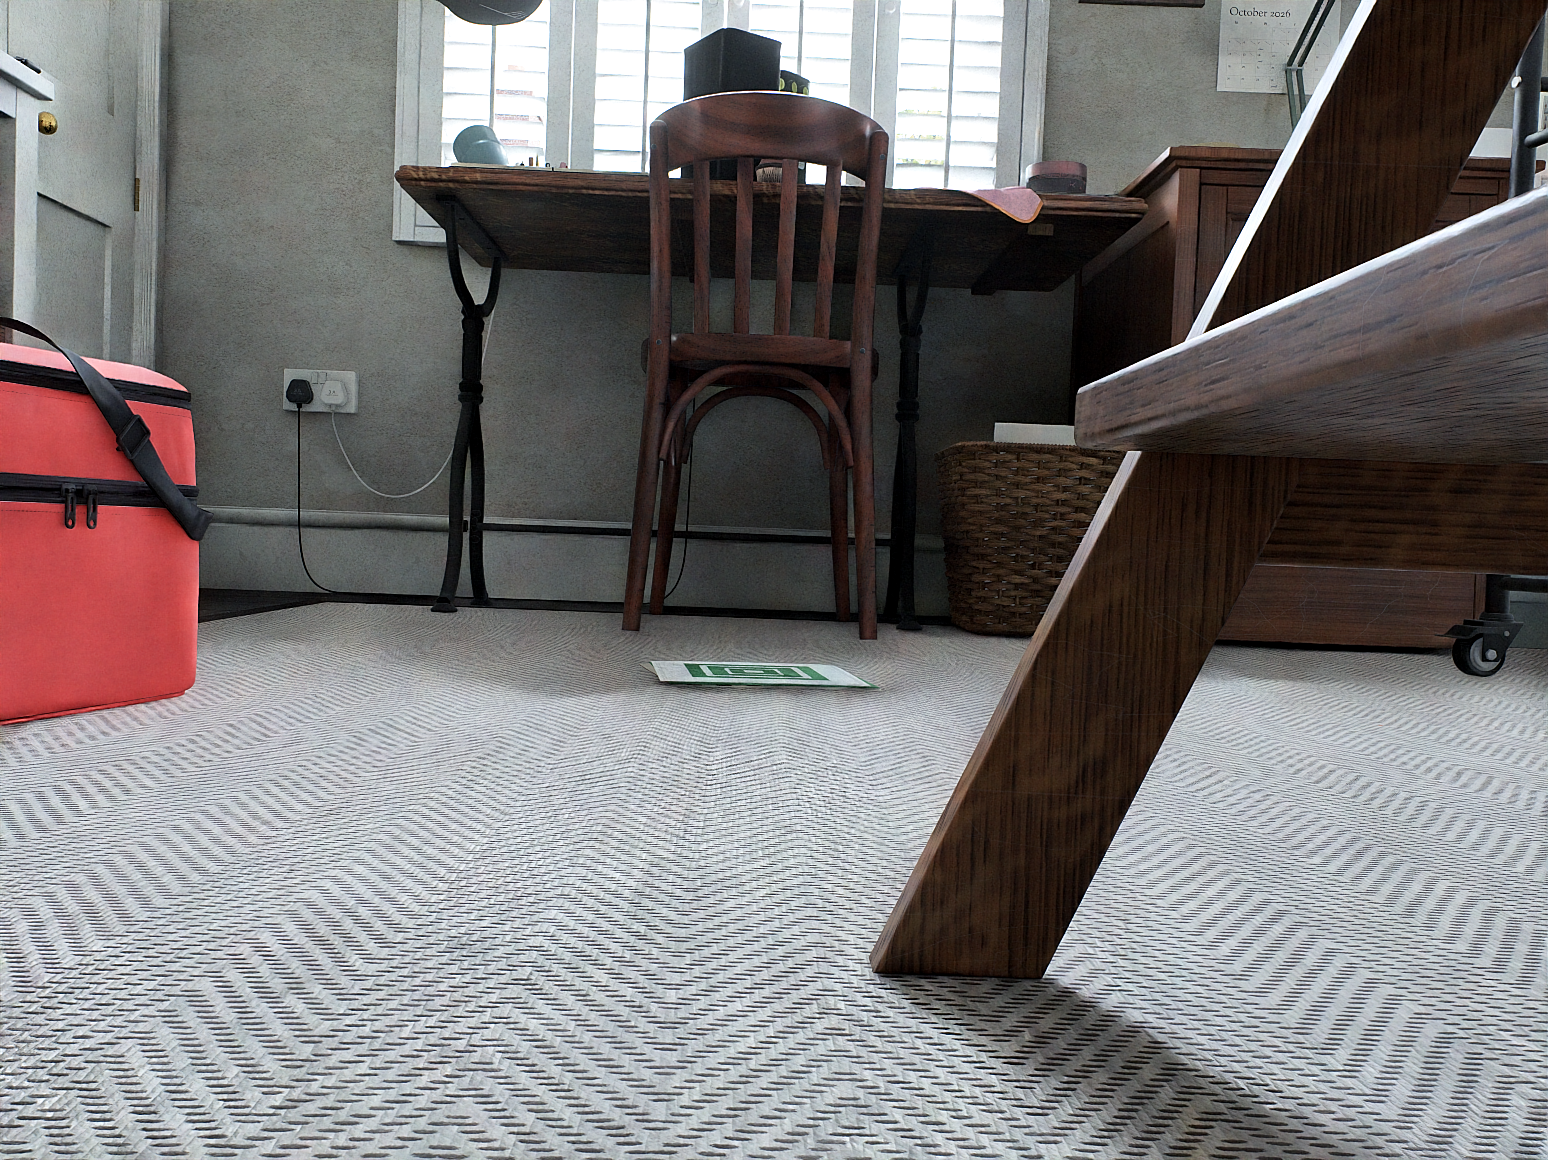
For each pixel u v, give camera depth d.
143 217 2.733
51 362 0.986
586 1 2.822
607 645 1.787
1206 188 2.173
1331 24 2.893
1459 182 2.183
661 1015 0.435
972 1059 0.409
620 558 2.880
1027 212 2.160
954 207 2.183
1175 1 2.869
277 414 2.876
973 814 0.481
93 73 2.566
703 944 0.511
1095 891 0.613
